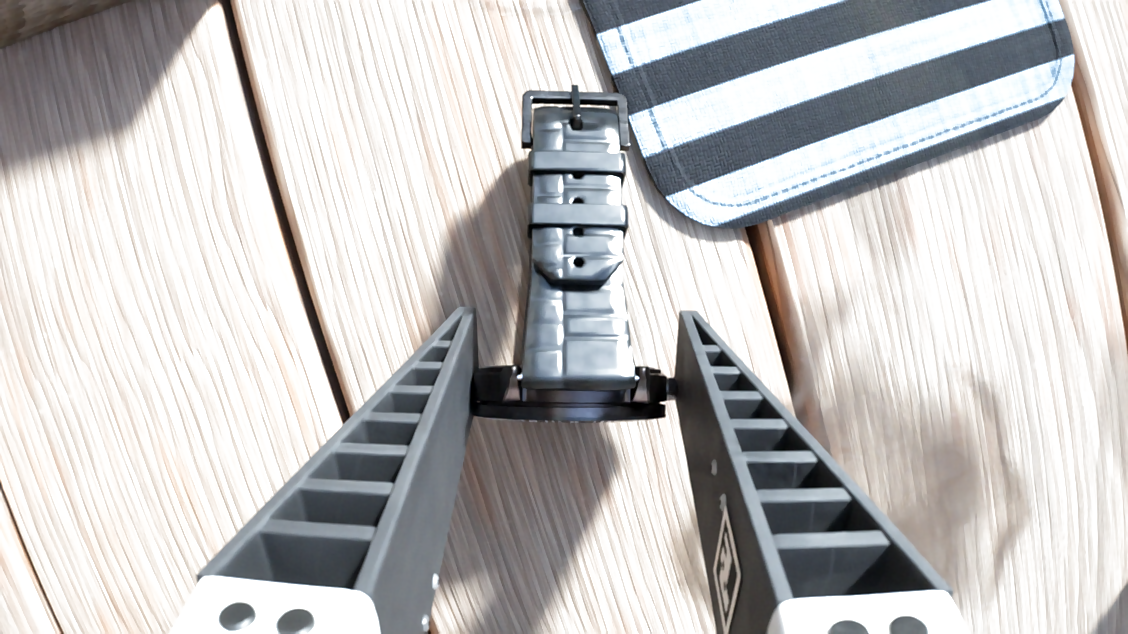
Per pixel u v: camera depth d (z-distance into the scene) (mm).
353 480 111
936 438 195
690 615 196
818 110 184
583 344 142
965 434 195
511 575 192
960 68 186
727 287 189
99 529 184
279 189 184
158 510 185
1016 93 187
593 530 192
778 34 182
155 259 180
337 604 78
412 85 181
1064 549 202
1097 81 191
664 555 194
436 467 121
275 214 186
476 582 191
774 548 88
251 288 182
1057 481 200
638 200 186
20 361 179
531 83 182
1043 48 187
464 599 192
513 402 147
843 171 186
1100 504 202
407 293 185
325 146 181
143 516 185
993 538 200
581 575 193
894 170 187
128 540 185
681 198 184
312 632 74
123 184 178
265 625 74
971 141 187
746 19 182
